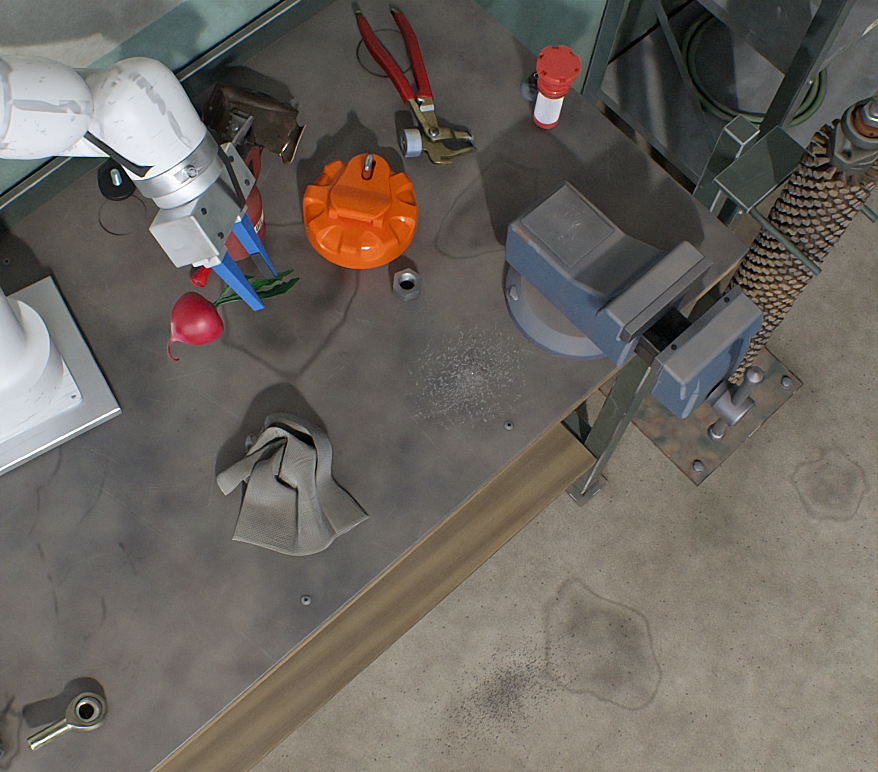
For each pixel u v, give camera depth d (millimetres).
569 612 2267
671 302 1331
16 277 1456
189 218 1079
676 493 2360
